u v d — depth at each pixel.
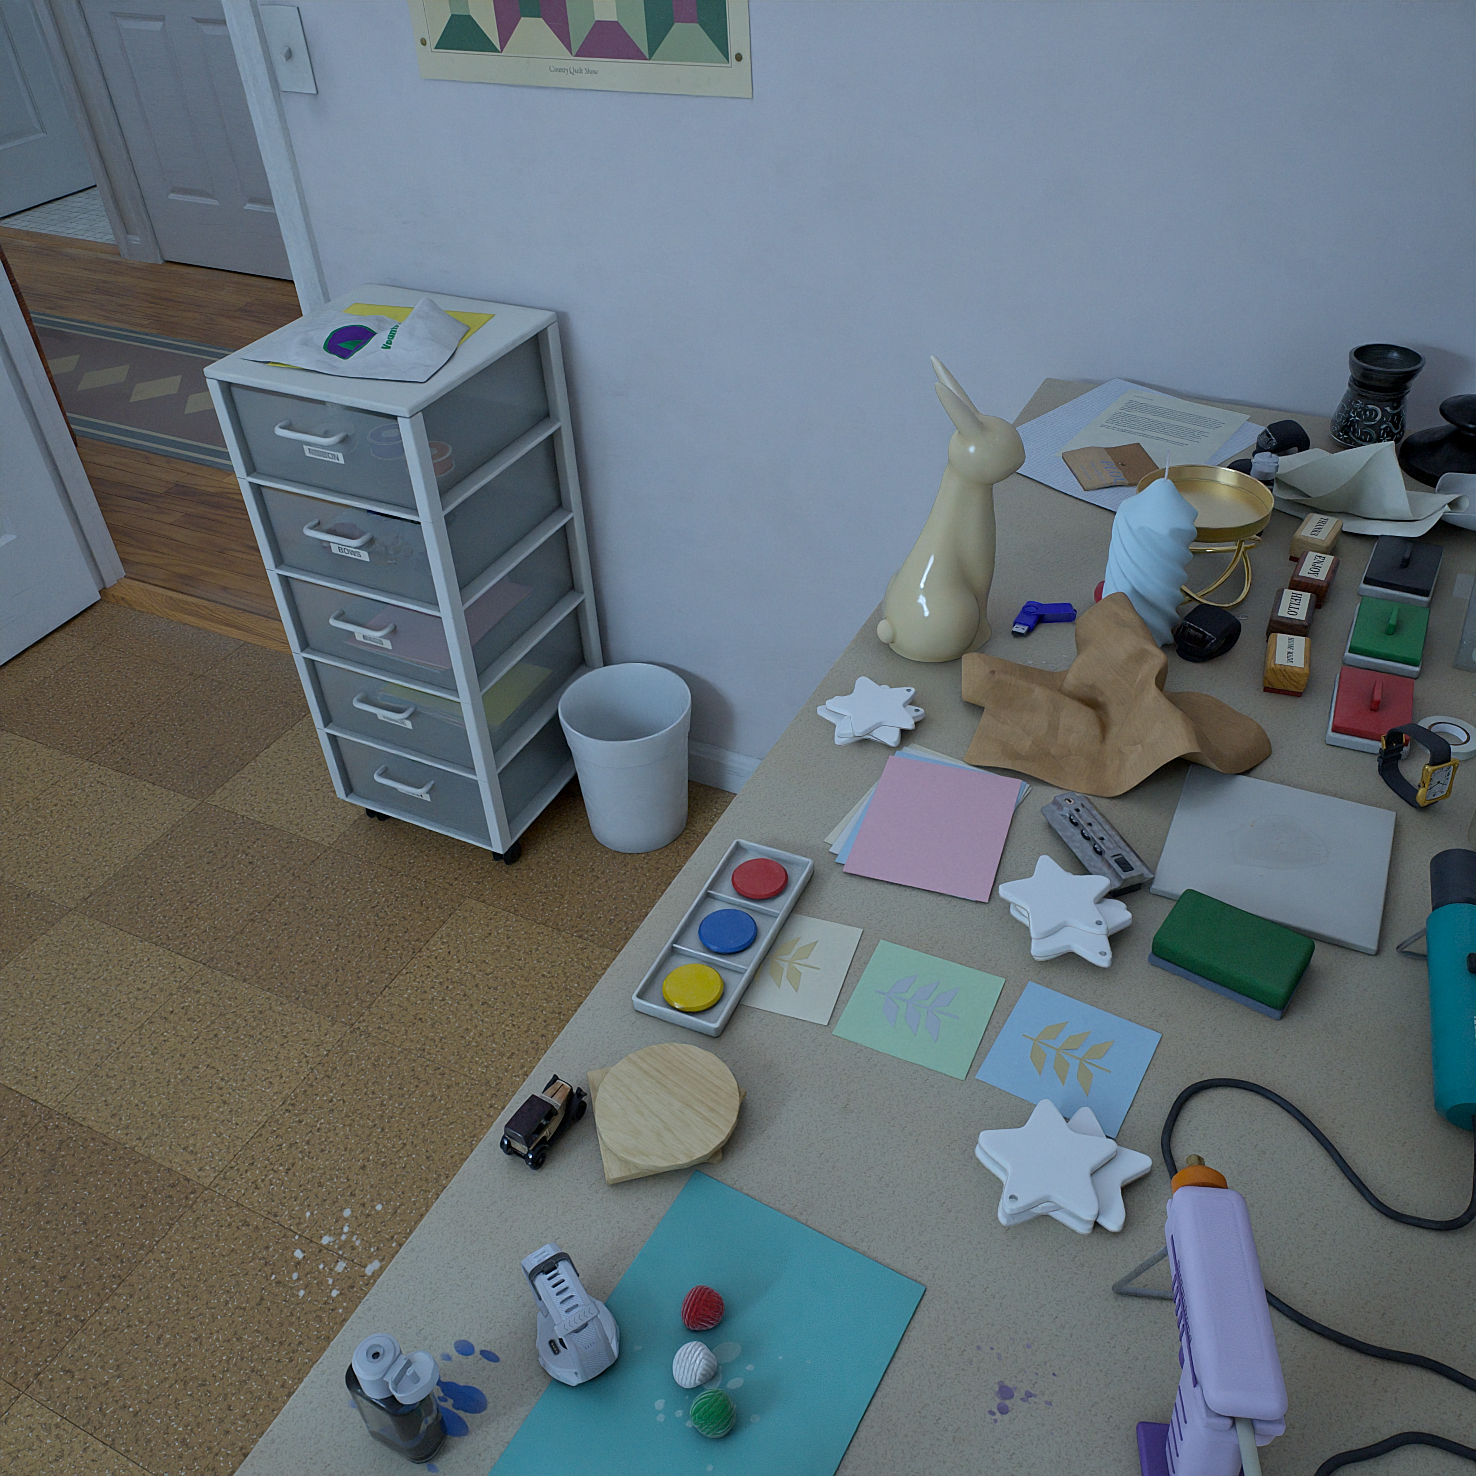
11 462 2.758
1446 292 1.438
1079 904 0.913
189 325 4.405
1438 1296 0.710
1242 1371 0.560
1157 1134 0.794
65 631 2.962
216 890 2.288
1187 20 1.401
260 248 4.650
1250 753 1.042
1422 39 1.320
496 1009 2.050
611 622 2.328
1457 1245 0.732
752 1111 0.820
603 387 2.034
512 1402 0.688
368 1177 1.828
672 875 2.262
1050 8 1.453
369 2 1.834
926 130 1.588
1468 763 1.042
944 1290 0.724
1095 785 1.039
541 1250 0.696
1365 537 1.312
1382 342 1.495
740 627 2.194
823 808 1.036
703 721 2.368
